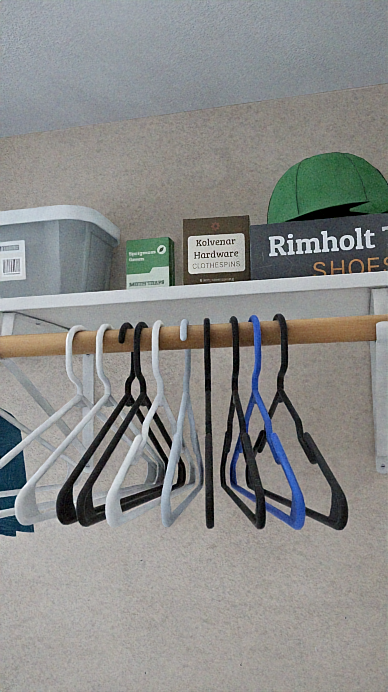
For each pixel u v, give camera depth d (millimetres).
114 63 1058
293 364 1125
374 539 1061
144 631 1140
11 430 1049
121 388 1200
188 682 1112
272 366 1134
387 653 1038
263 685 1080
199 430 1154
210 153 1206
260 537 1108
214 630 1110
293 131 1170
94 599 1170
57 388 1232
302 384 1118
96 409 824
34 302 928
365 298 891
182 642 1122
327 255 926
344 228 925
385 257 906
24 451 1235
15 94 1151
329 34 988
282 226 948
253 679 1086
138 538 1161
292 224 944
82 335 869
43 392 1239
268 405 1128
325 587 1072
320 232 933
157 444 968
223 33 981
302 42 1008
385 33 988
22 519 657
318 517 650
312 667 1064
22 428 969
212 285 864
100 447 1198
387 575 1051
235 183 1187
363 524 1068
